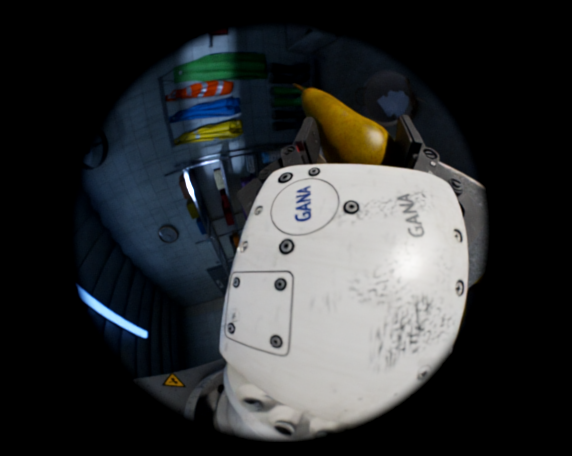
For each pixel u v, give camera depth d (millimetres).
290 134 1755
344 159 101
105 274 1079
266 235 57
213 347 2283
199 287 2747
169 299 2594
